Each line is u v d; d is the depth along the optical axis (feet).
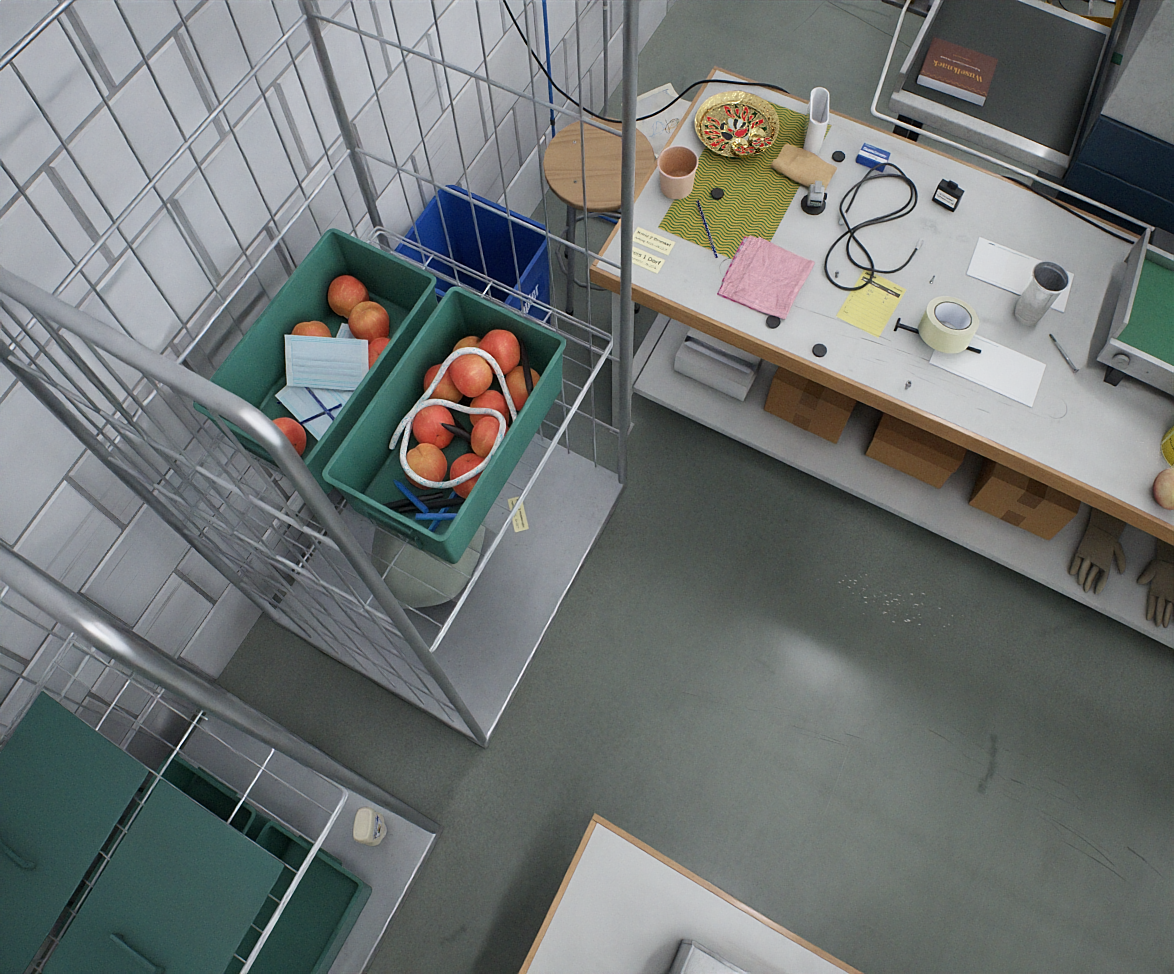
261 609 7.241
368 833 6.324
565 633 7.948
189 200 5.303
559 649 7.889
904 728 7.543
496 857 7.195
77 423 4.650
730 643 7.877
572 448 8.729
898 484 7.720
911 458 7.539
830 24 11.132
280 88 5.624
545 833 7.261
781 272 6.445
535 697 7.718
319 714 7.706
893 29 11.082
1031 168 10.087
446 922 7.007
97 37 4.239
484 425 5.272
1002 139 7.021
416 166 7.438
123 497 5.820
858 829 7.220
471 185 8.409
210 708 2.988
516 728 7.613
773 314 6.292
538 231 5.564
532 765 7.483
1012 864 7.073
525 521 7.812
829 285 6.424
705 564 8.191
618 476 7.868
